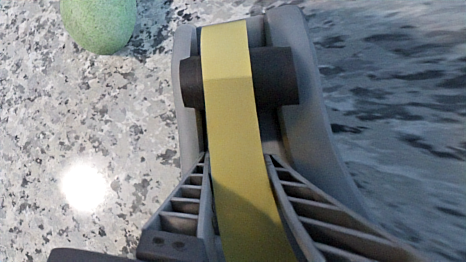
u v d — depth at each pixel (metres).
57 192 0.266
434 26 0.180
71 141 0.270
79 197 0.253
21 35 0.342
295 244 0.162
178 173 0.214
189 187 0.144
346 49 0.187
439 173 0.169
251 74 0.158
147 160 0.229
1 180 0.307
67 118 0.279
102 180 0.245
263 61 0.157
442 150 0.170
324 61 0.189
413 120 0.174
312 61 0.152
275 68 0.153
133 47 0.258
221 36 0.159
